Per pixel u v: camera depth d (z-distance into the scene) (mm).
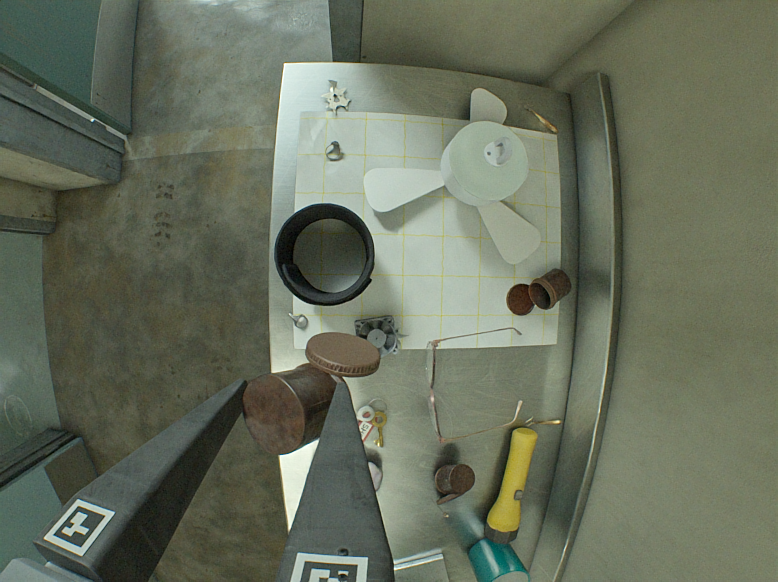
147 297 1252
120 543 68
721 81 216
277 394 157
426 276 456
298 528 81
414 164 445
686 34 240
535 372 484
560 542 445
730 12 181
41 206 1061
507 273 468
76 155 902
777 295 188
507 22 406
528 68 527
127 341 1252
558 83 517
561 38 421
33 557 707
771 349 191
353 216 354
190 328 1283
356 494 96
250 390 163
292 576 65
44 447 1046
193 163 1238
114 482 86
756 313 209
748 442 200
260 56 1233
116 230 1215
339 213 386
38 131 698
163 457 105
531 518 507
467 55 510
